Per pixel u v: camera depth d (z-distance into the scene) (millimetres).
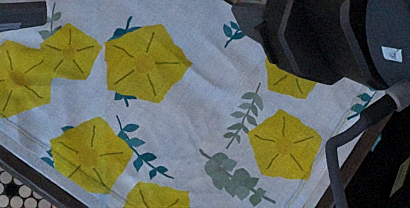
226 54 729
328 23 416
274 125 709
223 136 704
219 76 722
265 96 717
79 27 733
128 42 728
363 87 722
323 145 704
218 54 728
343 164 702
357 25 404
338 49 423
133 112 709
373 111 367
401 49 364
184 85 718
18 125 702
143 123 706
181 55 727
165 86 717
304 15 436
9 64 720
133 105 711
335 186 354
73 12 738
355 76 423
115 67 720
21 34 730
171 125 706
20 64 721
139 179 690
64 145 696
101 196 685
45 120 704
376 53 385
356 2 401
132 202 684
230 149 701
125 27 734
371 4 381
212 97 715
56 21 735
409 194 993
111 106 710
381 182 996
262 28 448
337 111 714
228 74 723
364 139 708
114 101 712
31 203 1439
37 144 697
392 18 366
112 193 686
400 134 1017
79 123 703
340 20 403
